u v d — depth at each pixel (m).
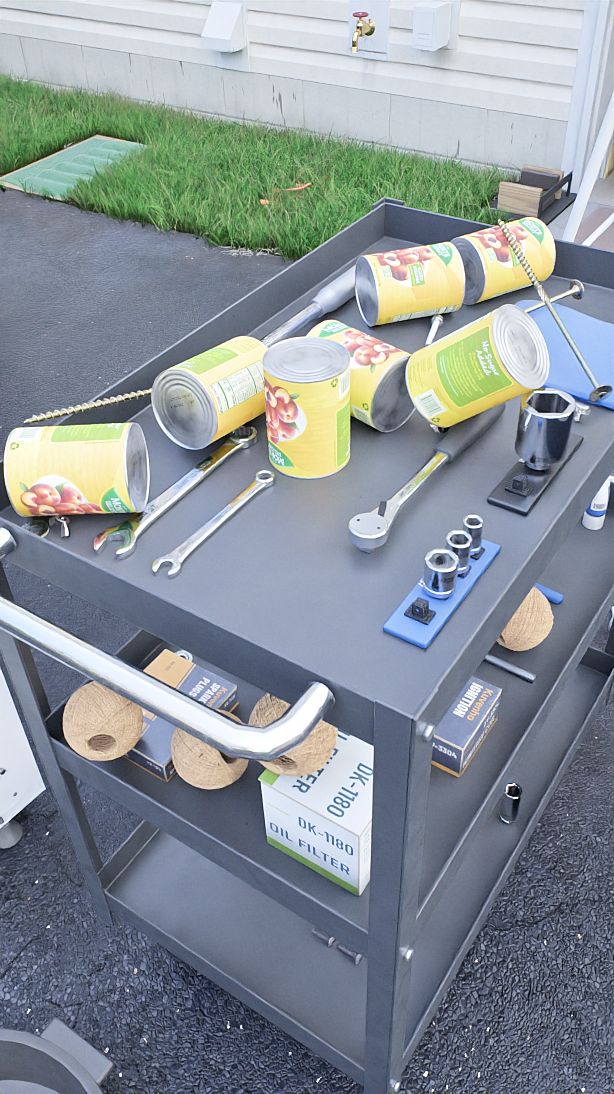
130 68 4.183
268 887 0.861
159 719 0.994
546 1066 1.197
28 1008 1.273
